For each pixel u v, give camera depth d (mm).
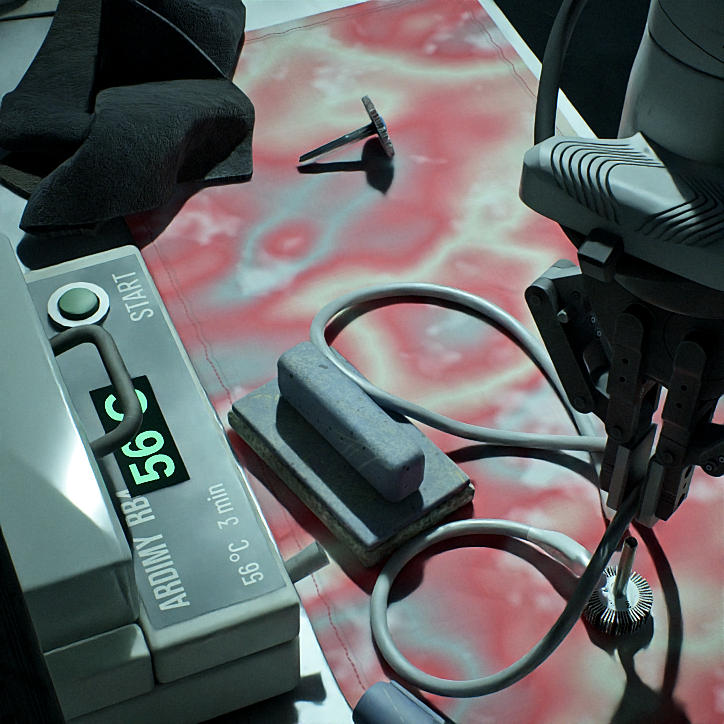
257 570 665
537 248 892
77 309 748
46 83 969
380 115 961
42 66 979
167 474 695
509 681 685
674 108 554
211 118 911
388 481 742
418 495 760
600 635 733
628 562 711
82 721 656
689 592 749
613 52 2433
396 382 828
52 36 999
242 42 1003
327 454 775
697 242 528
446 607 742
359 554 749
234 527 679
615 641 732
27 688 263
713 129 548
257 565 667
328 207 910
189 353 839
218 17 974
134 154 873
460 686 695
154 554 669
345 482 765
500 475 791
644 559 761
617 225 542
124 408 669
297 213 907
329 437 770
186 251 886
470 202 915
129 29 930
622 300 639
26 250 887
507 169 933
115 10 925
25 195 914
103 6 928
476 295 860
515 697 713
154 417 715
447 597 745
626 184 541
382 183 923
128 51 936
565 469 794
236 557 669
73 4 1017
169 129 887
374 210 909
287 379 777
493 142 947
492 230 900
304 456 774
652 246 538
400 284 863
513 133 953
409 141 947
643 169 551
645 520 689
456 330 852
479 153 941
